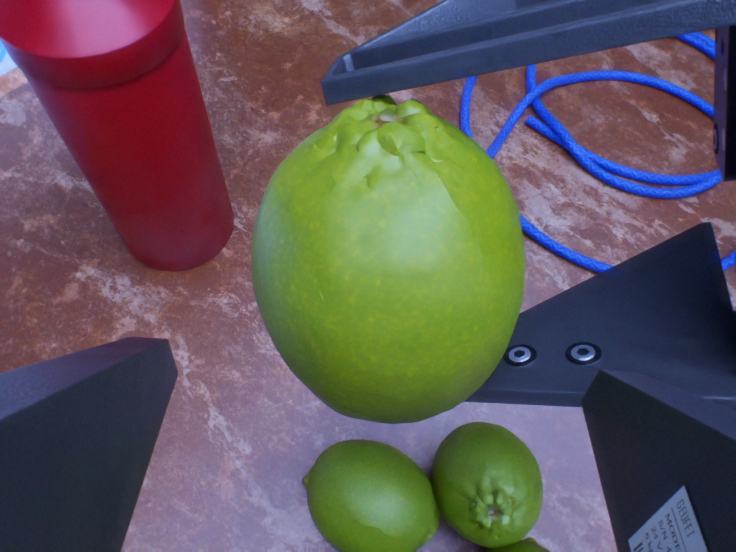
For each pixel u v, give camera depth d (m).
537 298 0.404
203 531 0.323
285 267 0.103
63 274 0.394
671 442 0.074
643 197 0.452
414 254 0.094
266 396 0.361
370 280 0.095
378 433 0.354
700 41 0.531
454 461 0.294
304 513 0.331
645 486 0.080
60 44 0.235
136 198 0.324
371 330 0.098
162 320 0.382
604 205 0.446
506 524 0.276
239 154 0.451
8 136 0.447
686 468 0.071
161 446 0.344
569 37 0.090
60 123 0.280
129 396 0.082
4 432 0.053
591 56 0.525
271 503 0.332
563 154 0.468
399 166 0.097
